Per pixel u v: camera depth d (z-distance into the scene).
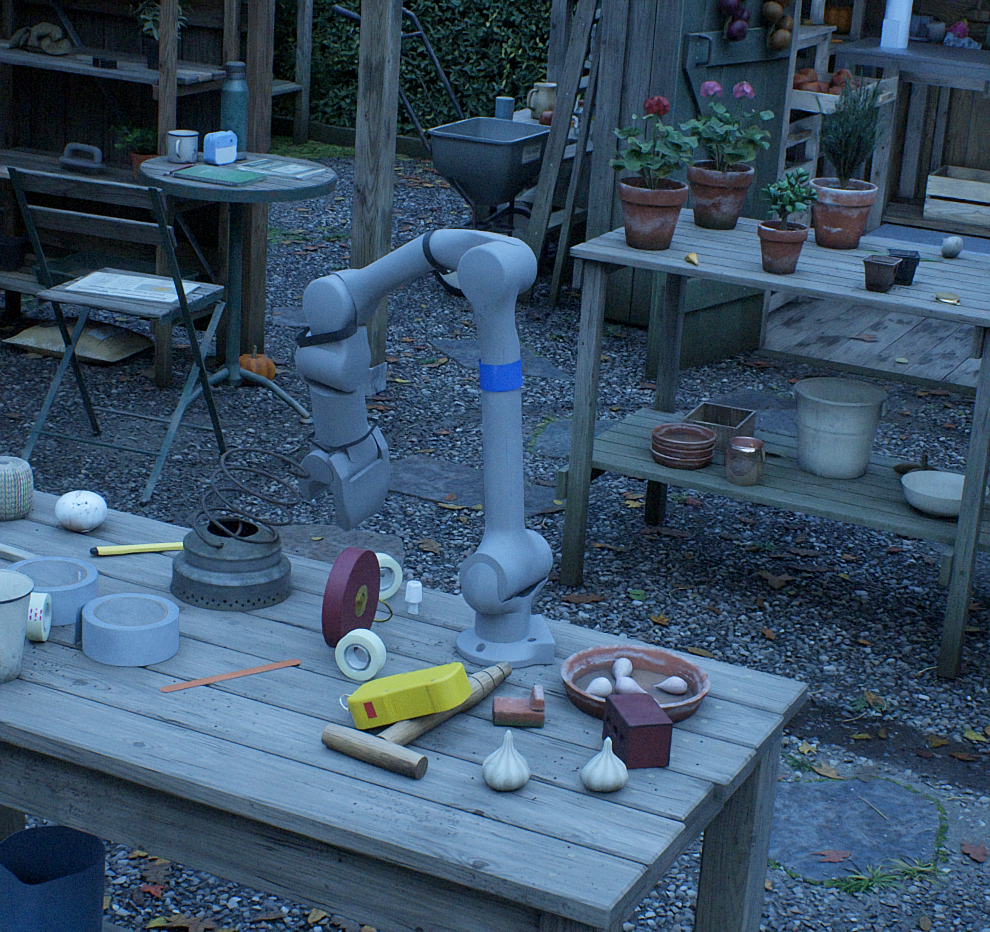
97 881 2.716
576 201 7.328
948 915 3.617
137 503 5.298
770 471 4.876
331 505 5.365
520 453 2.422
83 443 5.708
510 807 2.130
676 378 5.276
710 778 2.221
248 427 5.938
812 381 4.950
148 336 6.769
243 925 3.442
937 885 3.691
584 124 7.209
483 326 2.371
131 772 2.179
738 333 6.877
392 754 2.176
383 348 6.300
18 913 2.677
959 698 4.482
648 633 4.705
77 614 2.429
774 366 6.891
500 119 7.762
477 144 7.367
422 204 8.993
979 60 7.373
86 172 6.319
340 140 10.169
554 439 5.983
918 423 6.369
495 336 2.371
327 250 8.064
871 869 3.728
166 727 2.253
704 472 4.840
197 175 5.645
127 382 6.246
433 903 2.107
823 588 5.039
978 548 4.506
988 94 7.883
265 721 2.281
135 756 2.184
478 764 2.226
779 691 2.440
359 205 6.130
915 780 4.096
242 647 2.463
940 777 4.107
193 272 6.455
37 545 2.729
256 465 5.633
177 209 6.167
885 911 3.615
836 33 8.182
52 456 5.595
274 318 7.049
